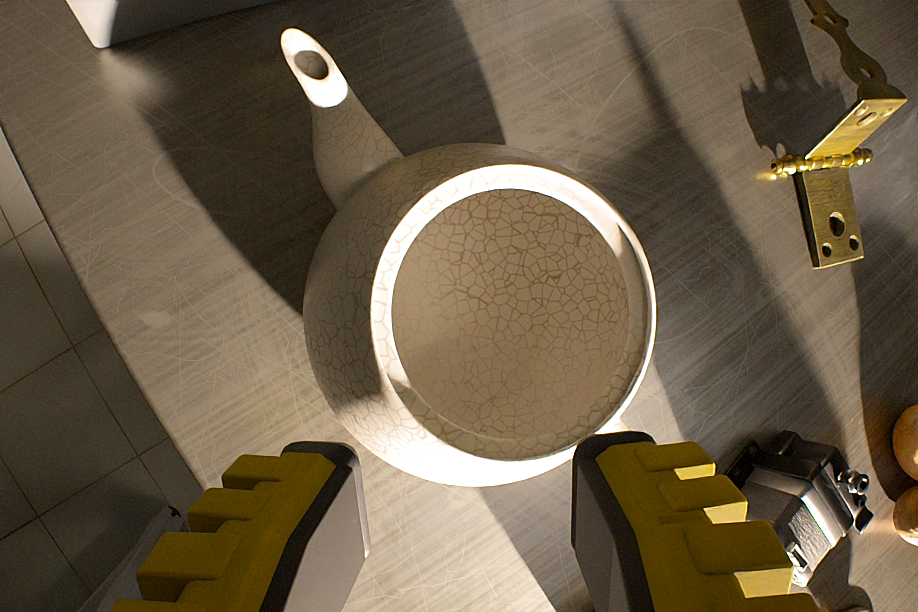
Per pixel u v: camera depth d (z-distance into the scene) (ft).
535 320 0.896
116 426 3.146
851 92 1.118
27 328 3.040
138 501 3.159
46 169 0.763
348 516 0.313
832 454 0.890
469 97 0.911
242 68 0.831
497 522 0.903
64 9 0.769
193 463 0.802
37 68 0.760
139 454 3.173
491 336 0.884
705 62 1.022
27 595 2.974
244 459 0.321
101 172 0.782
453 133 0.904
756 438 1.024
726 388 1.009
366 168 0.713
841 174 1.070
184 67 0.812
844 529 0.896
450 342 0.871
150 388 0.791
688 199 1.000
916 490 1.053
